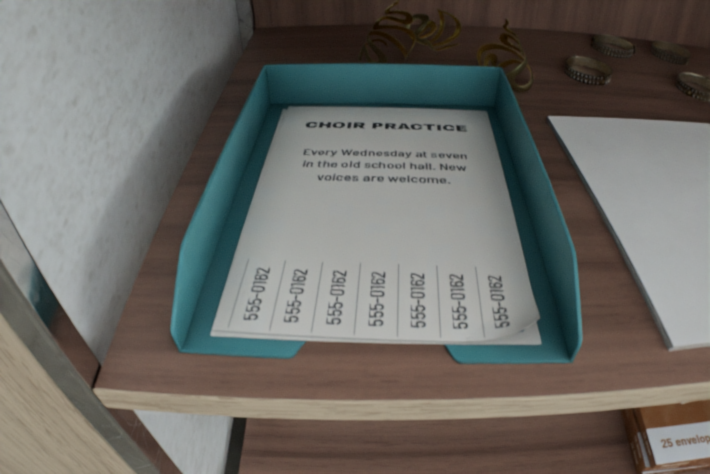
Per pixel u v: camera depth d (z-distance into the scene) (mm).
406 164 451
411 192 421
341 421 687
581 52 668
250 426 681
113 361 307
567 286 310
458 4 714
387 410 293
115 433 330
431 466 636
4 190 242
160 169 469
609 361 301
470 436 665
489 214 400
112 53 359
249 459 645
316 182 434
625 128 500
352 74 517
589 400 289
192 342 316
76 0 298
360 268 359
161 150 470
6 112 239
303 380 299
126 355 311
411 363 306
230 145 406
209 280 355
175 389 293
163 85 467
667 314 319
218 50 642
